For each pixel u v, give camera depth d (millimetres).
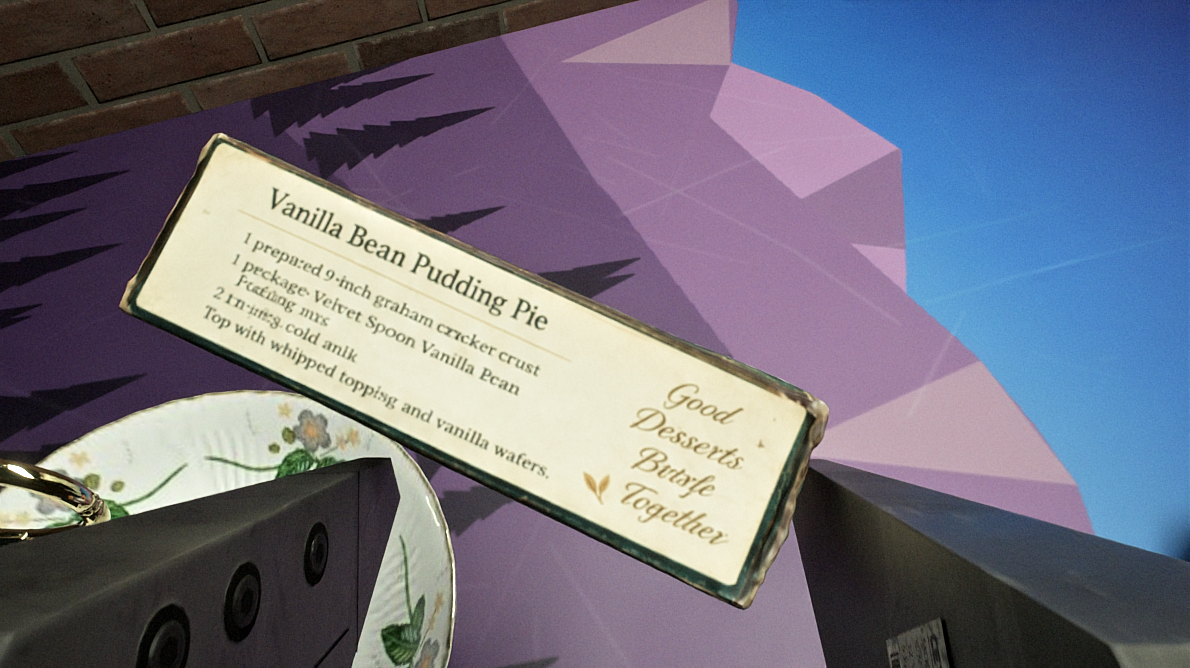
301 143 599
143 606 68
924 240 490
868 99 592
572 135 584
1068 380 415
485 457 119
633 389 121
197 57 1032
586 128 589
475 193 547
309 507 104
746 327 452
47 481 197
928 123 568
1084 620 56
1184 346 425
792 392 121
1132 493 371
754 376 121
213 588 79
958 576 74
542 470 119
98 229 545
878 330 445
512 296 123
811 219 509
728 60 639
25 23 933
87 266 521
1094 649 53
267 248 124
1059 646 57
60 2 932
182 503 99
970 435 397
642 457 120
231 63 1054
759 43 653
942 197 515
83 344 475
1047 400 408
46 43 956
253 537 88
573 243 507
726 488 119
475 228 523
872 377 424
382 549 137
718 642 337
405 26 1112
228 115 630
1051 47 624
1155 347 426
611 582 358
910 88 598
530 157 570
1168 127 549
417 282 123
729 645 336
